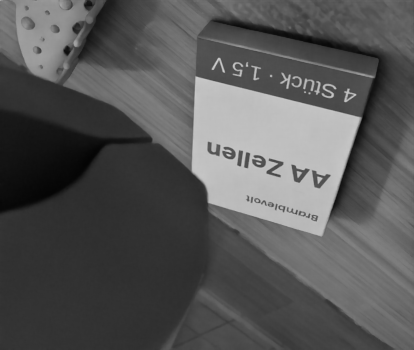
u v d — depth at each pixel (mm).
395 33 203
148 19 238
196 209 97
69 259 61
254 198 268
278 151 241
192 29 233
